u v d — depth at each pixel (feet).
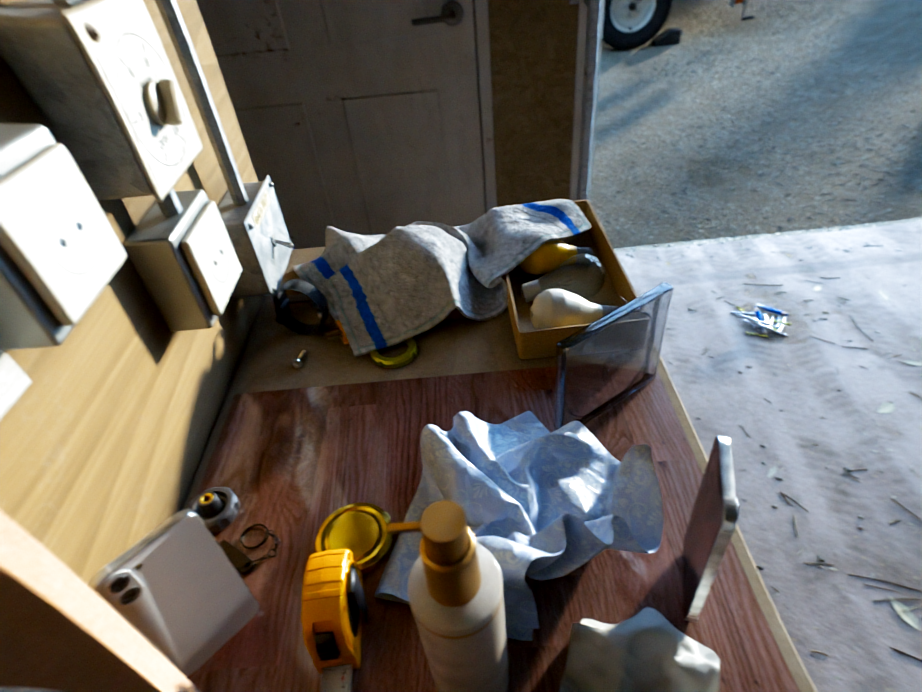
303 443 2.023
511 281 2.651
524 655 1.435
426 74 5.854
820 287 7.131
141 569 1.223
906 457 5.220
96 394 1.506
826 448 5.352
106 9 1.421
